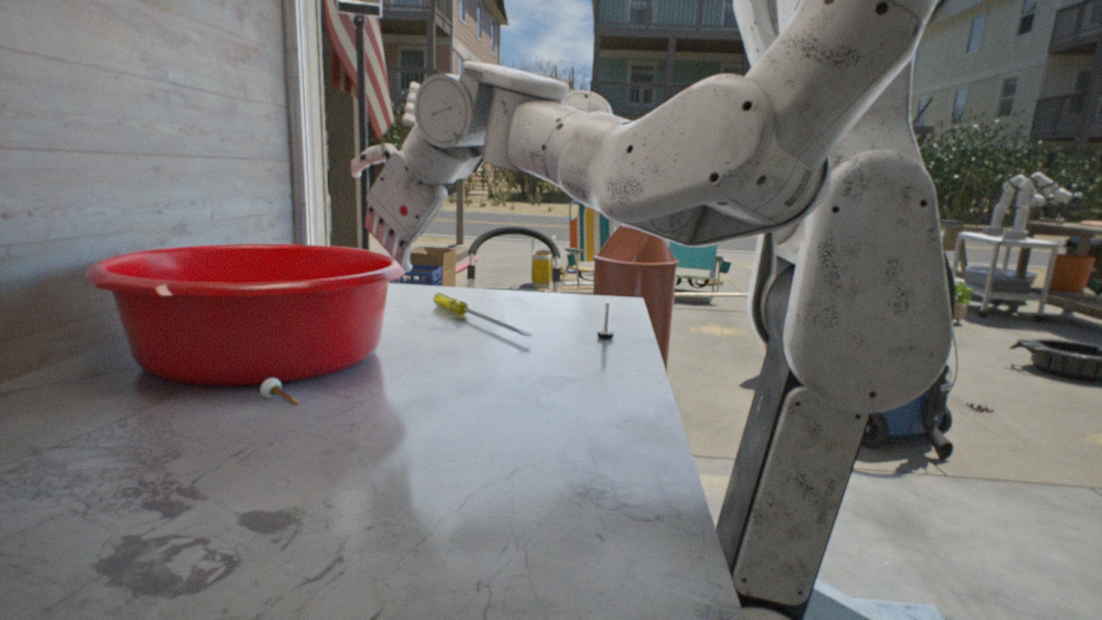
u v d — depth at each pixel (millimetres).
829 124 449
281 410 731
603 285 2461
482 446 661
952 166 16618
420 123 703
